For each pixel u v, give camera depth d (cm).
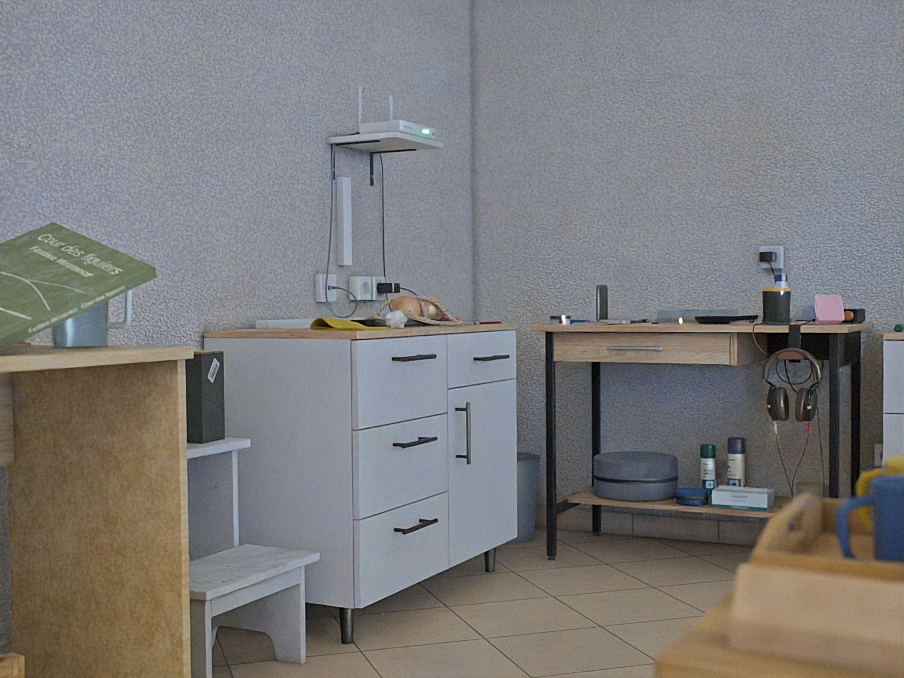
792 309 371.6
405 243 378.4
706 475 371.0
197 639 231.4
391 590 280.9
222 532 269.2
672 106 387.2
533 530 394.0
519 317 416.0
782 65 370.1
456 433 311.2
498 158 417.5
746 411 379.7
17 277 196.9
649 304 393.5
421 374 293.5
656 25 388.6
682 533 390.2
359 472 267.3
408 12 378.7
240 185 300.6
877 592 83.9
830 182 364.7
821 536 125.2
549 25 406.4
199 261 286.3
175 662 212.6
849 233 362.6
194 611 231.4
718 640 90.5
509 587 327.8
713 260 382.8
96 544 220.6
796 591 86.7
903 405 312.2
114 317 260.4
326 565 272.2
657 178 390.5
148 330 270.3
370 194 358.5
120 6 261.1
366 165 356.2
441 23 399.4
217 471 269.2
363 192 354.8
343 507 269.3
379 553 275.7
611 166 397.9
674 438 391.3
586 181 402.3
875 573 96.7
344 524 269.4
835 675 81.9
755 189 375.6
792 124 369.4
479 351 323.4
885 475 115.3
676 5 385.2
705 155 382.7
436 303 318.2
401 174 375.6
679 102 386.0
